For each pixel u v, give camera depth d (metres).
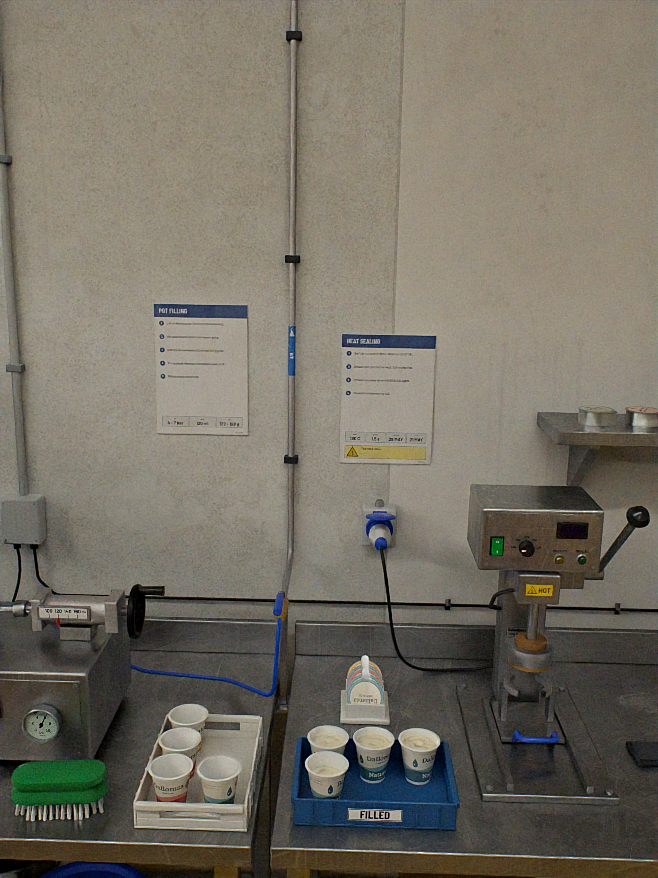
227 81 1.828
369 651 2.038
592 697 1.875
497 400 1.964
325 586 2.079
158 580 2.089
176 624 2.037
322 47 1.807
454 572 2.061
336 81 1.821
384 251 1.897
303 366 1.960
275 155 1.858
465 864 1.399
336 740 1.576
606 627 2.081
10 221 1.894
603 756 1.663
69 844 1.413
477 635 2.020
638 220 1.866
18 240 1.916
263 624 2.030
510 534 1.634
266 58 1.815
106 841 1.413
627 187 1.851
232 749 1.659
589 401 1.958
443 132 1.837
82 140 1.864
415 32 1.795
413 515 2.032
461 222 1.878
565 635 2.013
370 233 1.889
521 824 1.467
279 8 1.792
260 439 2.002
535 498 1.690
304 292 1.922
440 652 2.033
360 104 1.830
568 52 1.794
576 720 1.757
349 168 1.860
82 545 2.074
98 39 1.817
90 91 1.840
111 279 1.929
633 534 2.026
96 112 1.850
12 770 1.593
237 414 1.985
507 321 1.923
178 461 2.019
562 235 1.878
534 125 1.829
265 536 2.055
